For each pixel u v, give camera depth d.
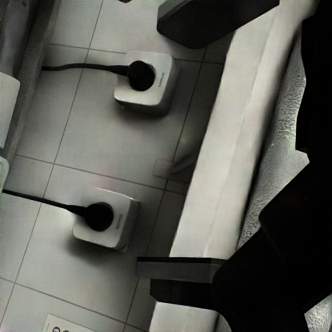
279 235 0.093
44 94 0.757
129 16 0.726
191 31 0.159
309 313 0.349
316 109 0.099
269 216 0.096
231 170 0.312
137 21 0.719
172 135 0.660
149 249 0.638
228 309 0.107
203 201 0.307
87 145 0.709
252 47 0.316
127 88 0.660
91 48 0.741
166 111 0.663
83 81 0.734
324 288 0.110
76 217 0.649
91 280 0.661
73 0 0.771
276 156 0.375
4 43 0.647
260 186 0.379
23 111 0.707
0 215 0.741
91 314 0.650
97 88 0.722
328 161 0.087
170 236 0.631
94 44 0.740
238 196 0.354
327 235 0.090
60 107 0.741
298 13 0.389
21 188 0.737
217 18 0.151
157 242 0.636
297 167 0.369
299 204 0.091
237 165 0.325
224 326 0.371
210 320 0.363
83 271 0.668
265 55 0.320
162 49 0.694
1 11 0.668
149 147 0.670
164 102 0.650
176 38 0.164
